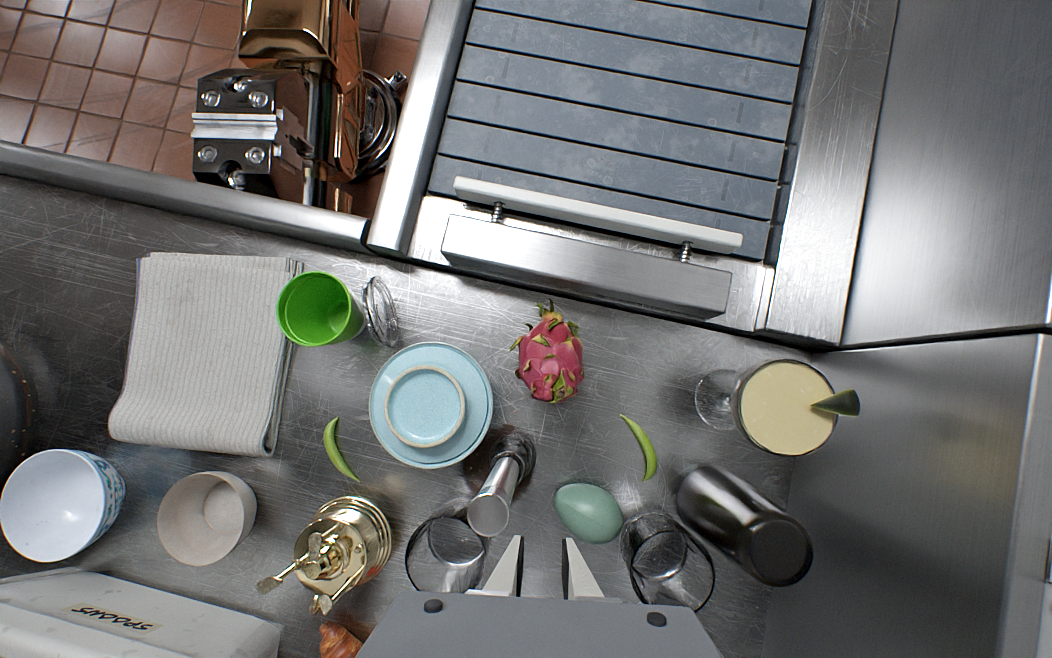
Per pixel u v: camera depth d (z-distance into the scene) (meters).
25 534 0.512
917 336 0.396
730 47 0.564
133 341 0.565
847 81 0.524
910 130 0.464
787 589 0.491
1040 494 0.284
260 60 1.140
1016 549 0.282
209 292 0.563
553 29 0.576
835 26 0.531
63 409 0.574
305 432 0.558
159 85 1.583
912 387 0.386
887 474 0.391
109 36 1.609
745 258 0.547
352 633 0.533
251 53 1.129
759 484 0.530
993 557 0.292
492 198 0.524
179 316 0.563
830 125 0.520
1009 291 0.323
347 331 0.495
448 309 0.566
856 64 0.526
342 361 0.565
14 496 0.513
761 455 0.533
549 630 0.137
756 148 0.550
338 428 0.557
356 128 1.352
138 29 1.607
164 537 0.507
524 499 0.540
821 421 0.402
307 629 0.536
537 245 0.502
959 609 0.306
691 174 0.550
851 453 0.440
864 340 0.462
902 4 0.526
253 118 0.961
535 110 0.566
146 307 0.567
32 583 0.489
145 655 0.382
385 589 0.536
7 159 0.562
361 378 0.562
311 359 0.567
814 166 0.516
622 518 0.495
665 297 0.491
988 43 0.391
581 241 0.501
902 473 0.376
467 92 0.572
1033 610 0.278
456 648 0.126
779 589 0.505
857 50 0.527
